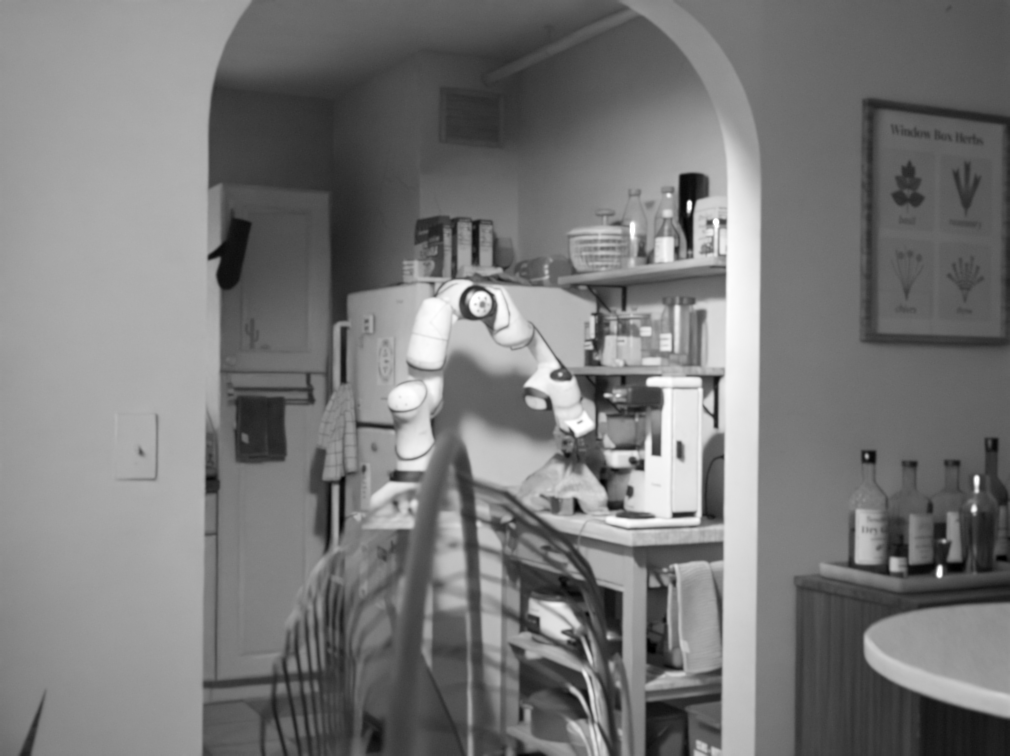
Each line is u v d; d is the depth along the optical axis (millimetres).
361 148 5837
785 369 2920
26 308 2222
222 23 2365
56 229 2243
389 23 4852
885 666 1269
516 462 4594
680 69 4350
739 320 2952
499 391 4564
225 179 5961
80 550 2263
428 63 5238
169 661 2331
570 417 3988
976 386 3171
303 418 5495
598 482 4132
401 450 3790
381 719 608
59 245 2245
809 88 2944
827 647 2828
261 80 5801
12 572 2215
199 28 2347
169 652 2331
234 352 5366
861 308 3003
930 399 3107
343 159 6053
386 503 442
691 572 3680
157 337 2318
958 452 3147
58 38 2242
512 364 4585
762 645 2897
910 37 3073
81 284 2261
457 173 5296
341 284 6063
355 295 4971
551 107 5160
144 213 2307
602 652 409
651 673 3867
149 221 2311
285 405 5385
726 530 2989
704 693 3821
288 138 6088
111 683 2287
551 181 5154
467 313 3764
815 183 2953
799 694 2910
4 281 2207
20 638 2221
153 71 2312
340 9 4675
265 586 5428
